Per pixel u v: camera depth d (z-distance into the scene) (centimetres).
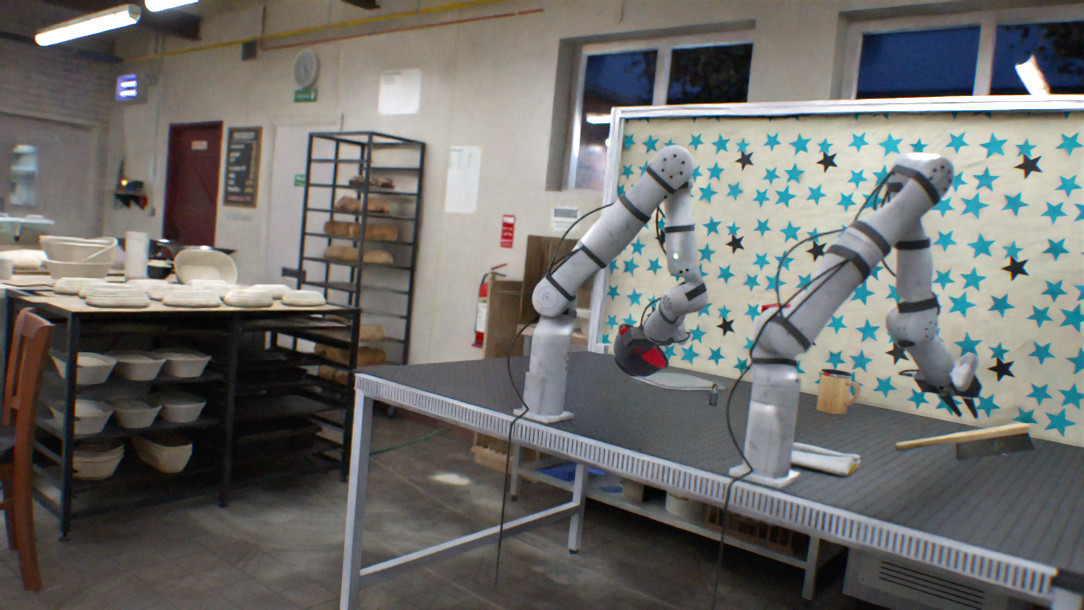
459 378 233.9
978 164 236.0
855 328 259.3
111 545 288.4
